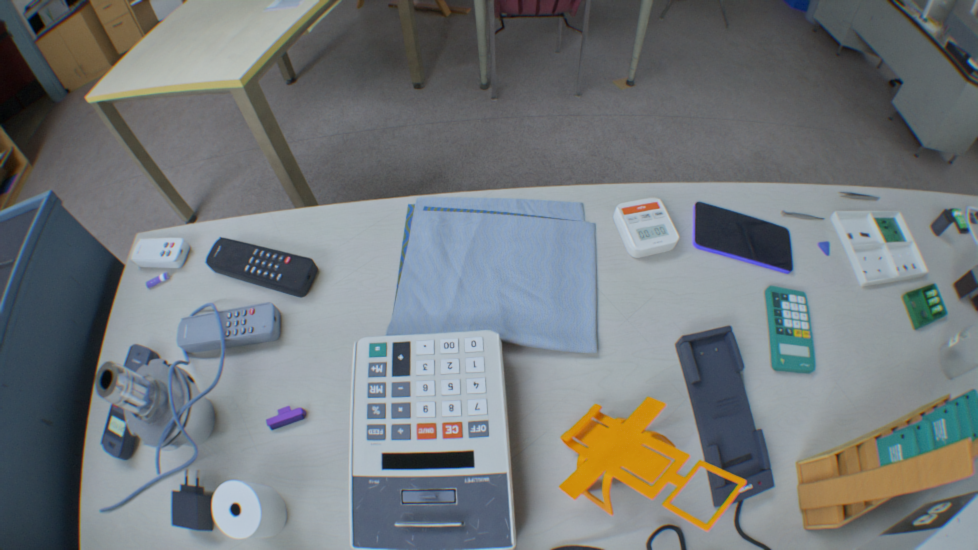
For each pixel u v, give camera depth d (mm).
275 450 414
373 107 1849
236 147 1799
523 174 1590
